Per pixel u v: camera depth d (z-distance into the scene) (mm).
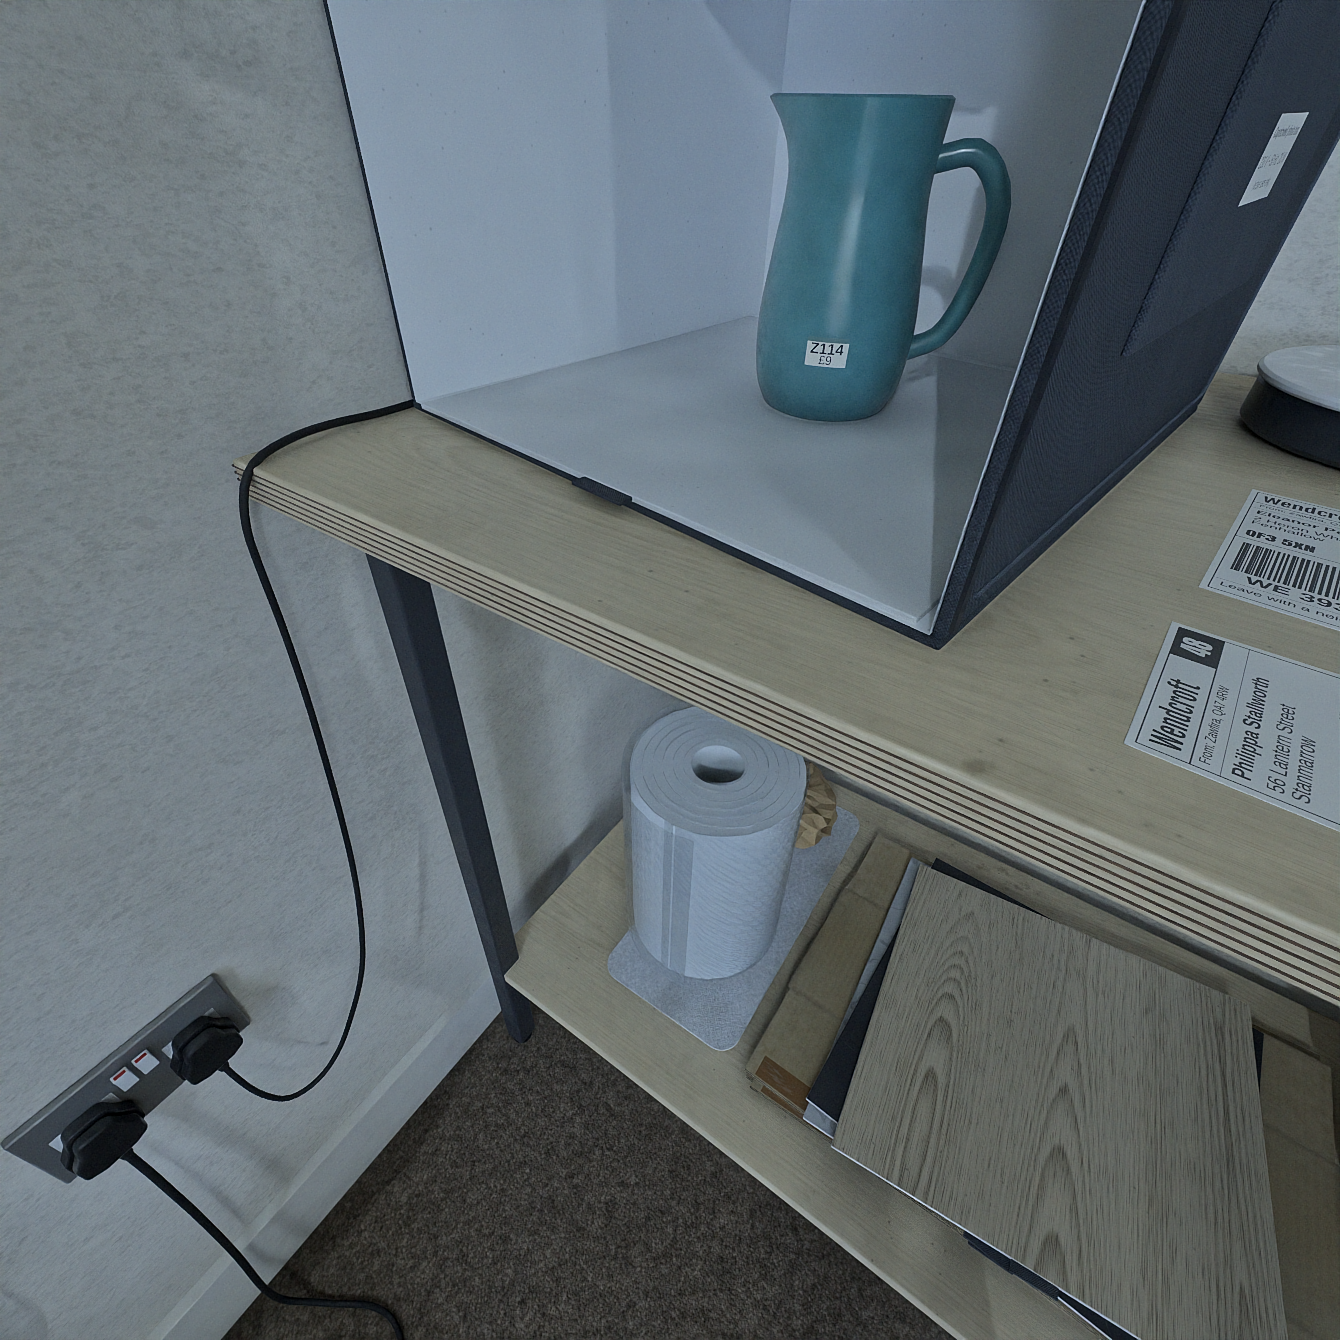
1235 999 836
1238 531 382
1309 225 560
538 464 433
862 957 877
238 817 559
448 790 653
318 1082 774
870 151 381
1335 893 207
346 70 391
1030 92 509
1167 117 201
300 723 573
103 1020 530
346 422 470
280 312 445
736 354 603
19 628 395
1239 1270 645
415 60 412
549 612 326
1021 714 264
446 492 404
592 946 908
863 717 261
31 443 370
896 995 828
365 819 678
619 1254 839
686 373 558
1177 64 188
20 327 351
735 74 580
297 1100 756
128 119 356
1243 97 235
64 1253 584
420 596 525
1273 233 415
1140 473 442
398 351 522
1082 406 280
